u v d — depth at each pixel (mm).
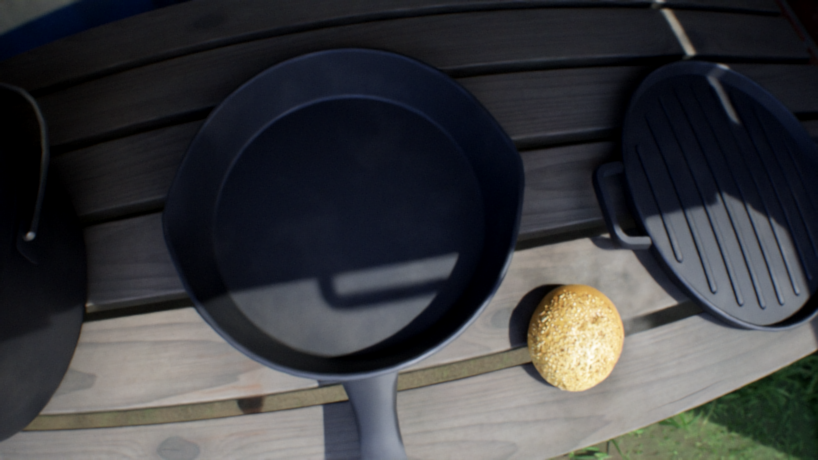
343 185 357
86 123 377
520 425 303
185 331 316
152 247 337
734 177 376
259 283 326
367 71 367
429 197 356
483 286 303
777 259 351
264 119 368
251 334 295
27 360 239
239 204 348
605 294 340
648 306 337
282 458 288
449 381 314
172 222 298
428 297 328
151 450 283
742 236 353
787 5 544
